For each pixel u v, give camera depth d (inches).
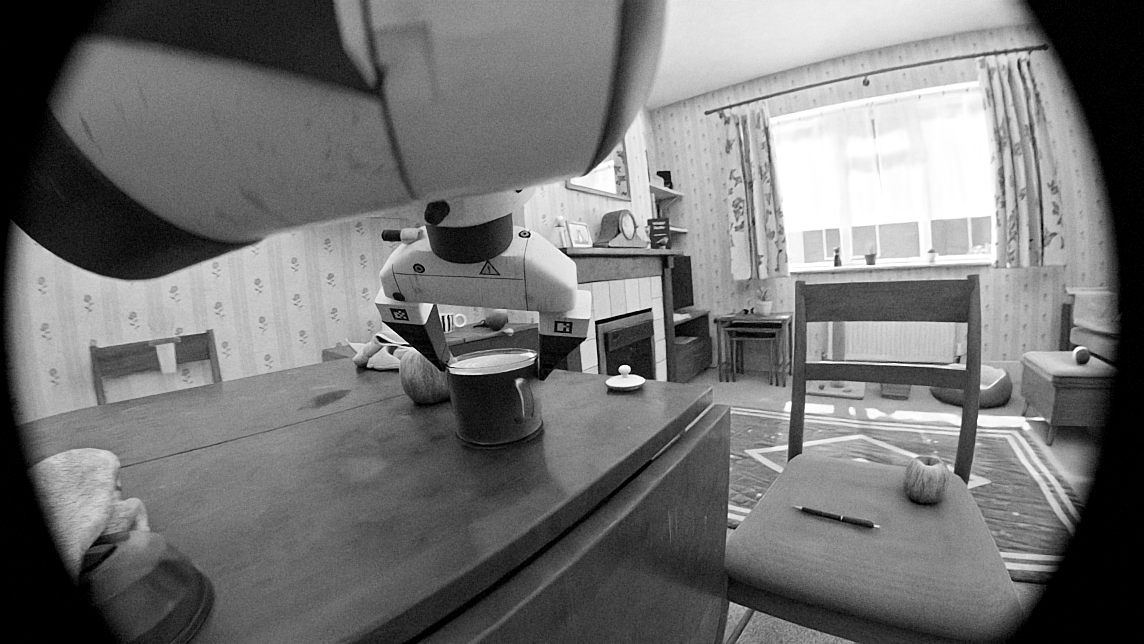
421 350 12.96
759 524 21.14
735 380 108.18
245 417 16.93
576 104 2.82
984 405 59.90
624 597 9.75
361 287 55.86
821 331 103.59
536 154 3.23
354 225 54.87
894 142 84.84
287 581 6.09
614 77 2.70
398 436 14.18
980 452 46.24
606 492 10.49
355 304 55.12
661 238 93.04
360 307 55.73
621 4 2.32
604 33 2.43
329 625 5.13
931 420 62.01
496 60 2.38
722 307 123.60
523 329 57.30
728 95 111.77
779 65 96.38
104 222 2.06
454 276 9.78
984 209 71.28
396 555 7.19
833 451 59.31
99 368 28.55
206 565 6.12
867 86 84.91
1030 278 64.64
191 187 2.28
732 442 69.82
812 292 29.79
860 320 27.69
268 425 15.69
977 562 12.81
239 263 42.59
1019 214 61.37
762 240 105.69
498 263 9.36
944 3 56.51
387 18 2.00
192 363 38.01
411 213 7.34
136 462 10.75
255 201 2.67
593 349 71.16
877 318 26.73
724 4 70.68
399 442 13.57
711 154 118.90
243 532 7.54
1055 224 55.63
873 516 19.20
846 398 82.21
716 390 103.00
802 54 89.17
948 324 77.95
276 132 2.23
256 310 44.31
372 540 7.69
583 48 2.47
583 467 10.87
